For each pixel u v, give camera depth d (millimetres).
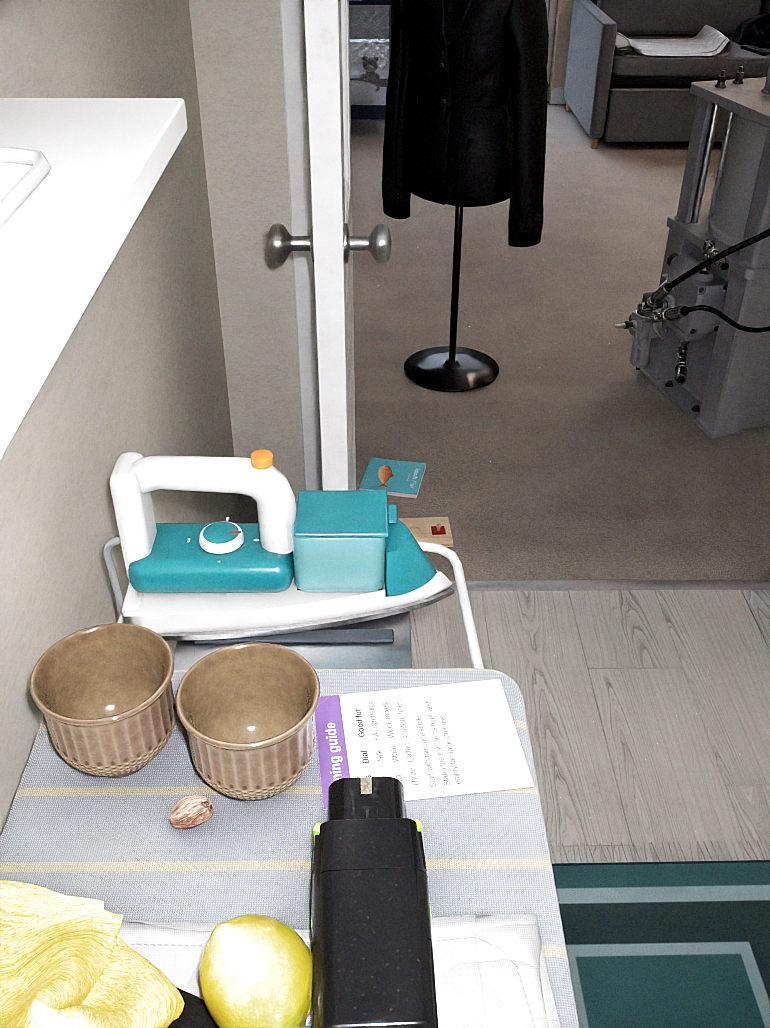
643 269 3756
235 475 787
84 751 647
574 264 3794
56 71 858
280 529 815
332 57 1027
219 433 1767
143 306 1182
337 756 709
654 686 1973
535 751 1836
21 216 393
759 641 2081
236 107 1572
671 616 2144
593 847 1667
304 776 695
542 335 3283
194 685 661
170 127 514
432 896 619
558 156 4968
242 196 1655
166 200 1317
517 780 691
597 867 1629
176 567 817
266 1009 507
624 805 1738
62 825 661
